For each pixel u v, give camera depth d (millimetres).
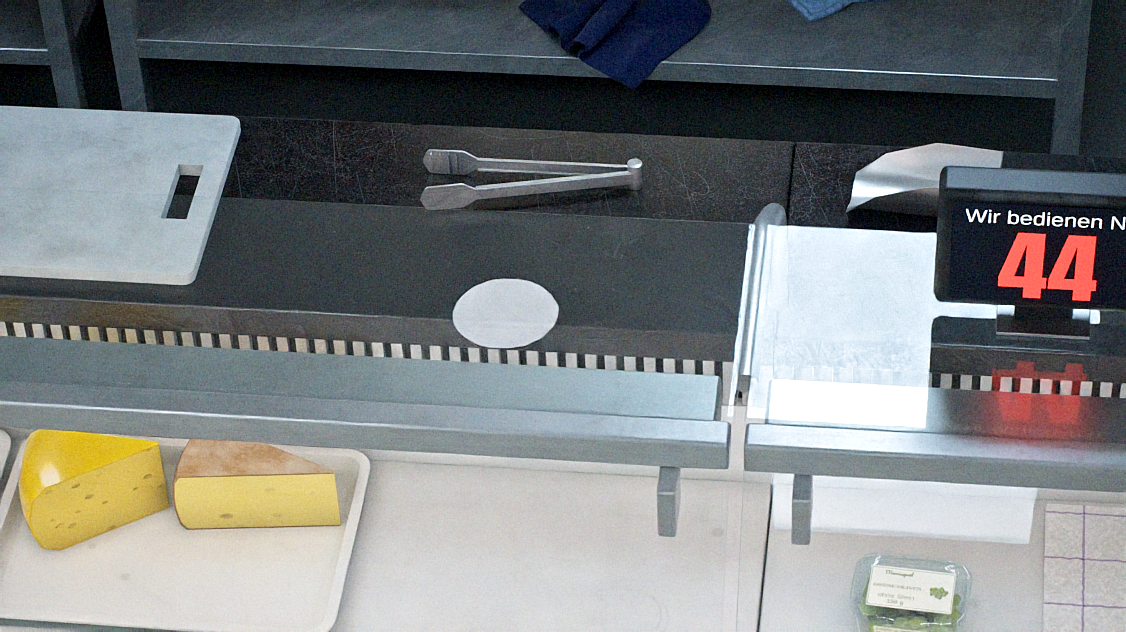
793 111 4785
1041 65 4492
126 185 3304
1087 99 4776
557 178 3267
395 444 2612
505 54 4565
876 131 4741
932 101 4788
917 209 3200
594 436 2578
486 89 4858
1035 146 4698
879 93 4808
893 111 4774
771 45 4553
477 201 3282
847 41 4552
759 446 2561
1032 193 2555
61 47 4647
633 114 4796
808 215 3242
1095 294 2614
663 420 2588
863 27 4575
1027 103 4775
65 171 3325
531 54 4562
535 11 4631
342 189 3306
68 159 3340
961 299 2638
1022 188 2559
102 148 3351
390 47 4589
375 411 2611
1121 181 2560
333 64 4616
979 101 4783
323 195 3300
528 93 4846
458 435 2595
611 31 4587
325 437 2617
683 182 3290
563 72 4572
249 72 4916
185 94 4882
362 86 4877
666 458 2582
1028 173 2572
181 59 4949
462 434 2593
